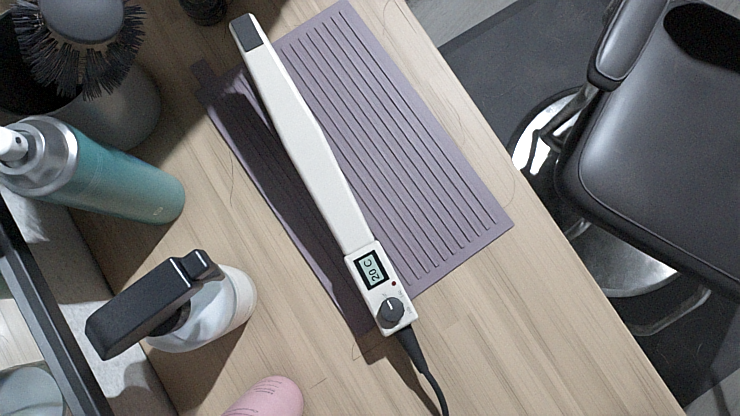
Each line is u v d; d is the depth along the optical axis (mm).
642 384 460
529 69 1348
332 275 471
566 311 470
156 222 459
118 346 280
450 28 1374
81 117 399
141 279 276
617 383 460
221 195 485
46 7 267
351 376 459
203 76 502
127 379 417
